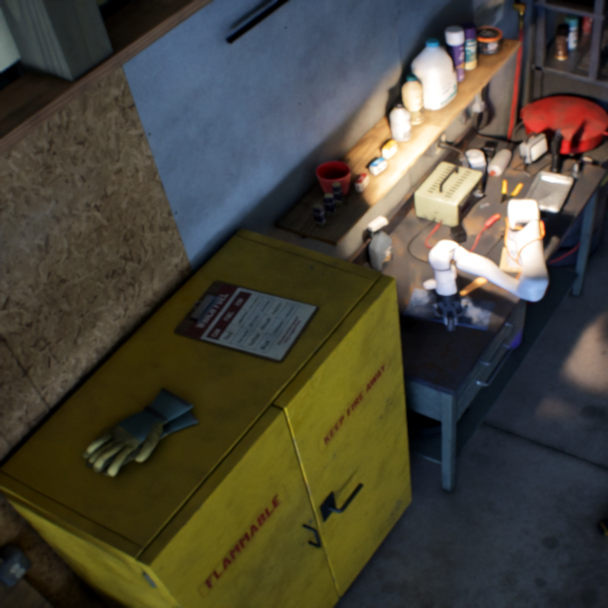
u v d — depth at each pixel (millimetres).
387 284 2556
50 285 2193
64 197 2110
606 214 4910
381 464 3165
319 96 2880
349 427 2745
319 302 2534
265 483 2391
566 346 4323
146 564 2042
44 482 2224
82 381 2451
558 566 3554
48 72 2009
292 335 2459
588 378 4178
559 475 3847
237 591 2542
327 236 2895
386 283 2559
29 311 2166
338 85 2950
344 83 2977
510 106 4420
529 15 4164
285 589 2877
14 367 2198
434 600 3525
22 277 2099
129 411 2349
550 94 4537
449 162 3967
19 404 2266
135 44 2085
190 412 2325
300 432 2447
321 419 2534
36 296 2166
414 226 3751
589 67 4264
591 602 3424
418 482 3915
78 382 2438
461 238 3629
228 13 2326
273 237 2999
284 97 2714
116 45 2078
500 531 3701
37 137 1959
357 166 3117
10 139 1890
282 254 2681
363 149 3178
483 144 4070
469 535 3707
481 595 3513
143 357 2471
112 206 2268
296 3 2561
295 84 2735
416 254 3639
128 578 2312
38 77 2024
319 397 2458
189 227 2582
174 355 2463
